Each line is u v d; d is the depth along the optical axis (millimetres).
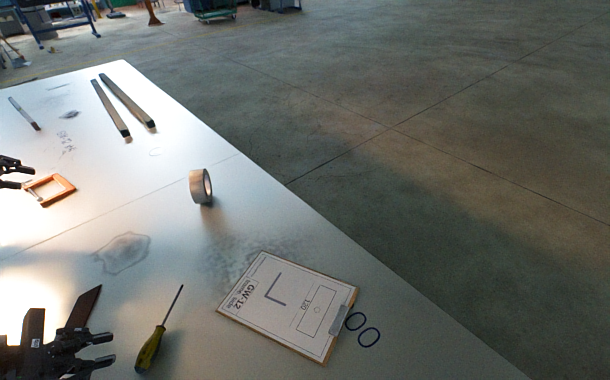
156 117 1685
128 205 1126
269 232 988
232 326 755
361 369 665
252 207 1083
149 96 1927
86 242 995
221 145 1416
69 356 608
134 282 867
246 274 865
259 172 1239
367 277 842
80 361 605
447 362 665
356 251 912
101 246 978
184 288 844
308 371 667
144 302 817
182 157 1357
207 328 754
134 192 1184
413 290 804
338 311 754
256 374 668
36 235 1031
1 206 1162
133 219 1067
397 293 800
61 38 7174
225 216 1055
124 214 1090
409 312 758
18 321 790
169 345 725
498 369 648
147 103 1843
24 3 6174
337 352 695
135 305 811
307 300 794
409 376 649
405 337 712
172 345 725
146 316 785
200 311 789
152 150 1417
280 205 1083
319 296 801
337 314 748
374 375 654
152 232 1015
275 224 1014
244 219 1039
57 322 783
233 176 1228
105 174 1289
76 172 1313
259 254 917
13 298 845
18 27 7730
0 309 820
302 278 845
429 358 674
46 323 783
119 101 1894
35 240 1013
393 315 755
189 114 1689
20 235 1035
